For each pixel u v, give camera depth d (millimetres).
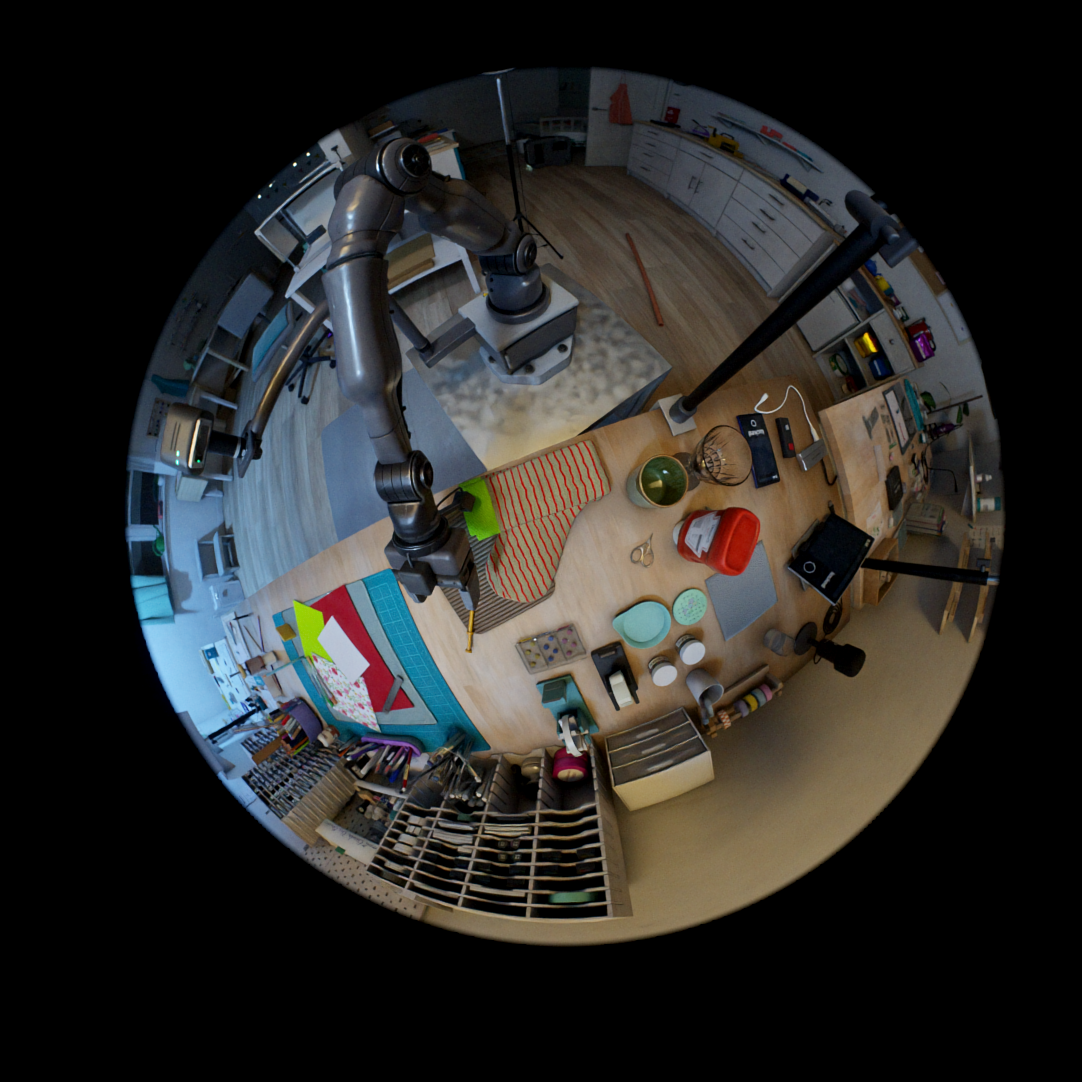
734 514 270
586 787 342
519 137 1339
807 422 435
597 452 405
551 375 605
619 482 431
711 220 1113
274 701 400
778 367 1210
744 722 381
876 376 798
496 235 217
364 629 412
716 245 1255
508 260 291
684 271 1235
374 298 118
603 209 1267
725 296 1229
